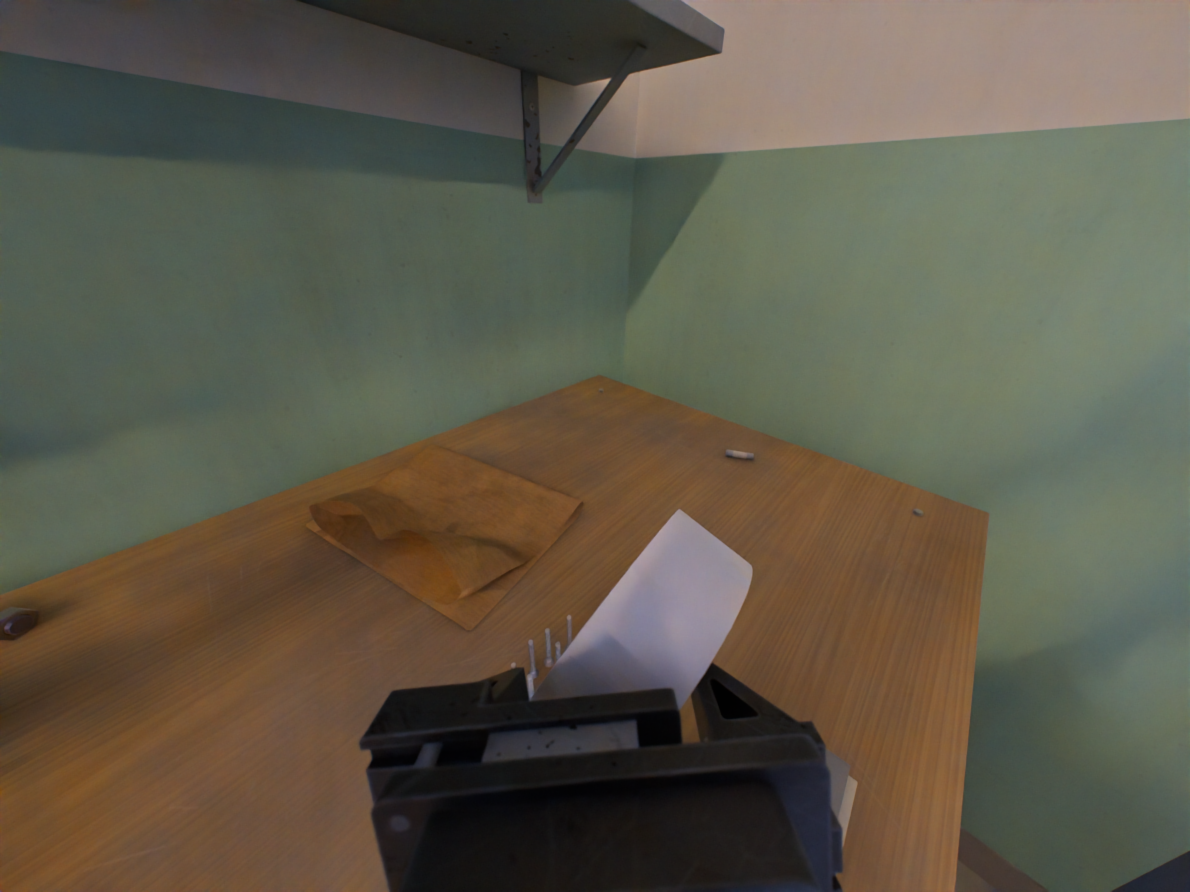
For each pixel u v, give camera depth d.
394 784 0.097
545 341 0.758
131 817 0.236
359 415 0.556
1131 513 0.493
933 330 0.558
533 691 0.279
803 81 0.562
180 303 0.396
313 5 0.392
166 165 0.362
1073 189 0.441
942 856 0.229
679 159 0.712
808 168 0.591
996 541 0.592
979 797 0.740
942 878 0.222
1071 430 0.503
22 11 0.293
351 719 0.281
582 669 0.145
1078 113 0.423
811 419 0.710
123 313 0.372
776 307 0.686
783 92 0.581
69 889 0.211
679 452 0.601
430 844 0.087
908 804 0.249
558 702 0.115
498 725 0.110
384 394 0.571
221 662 0.314
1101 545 0.520
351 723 0.279
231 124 0.381
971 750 0.720
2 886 0.212
